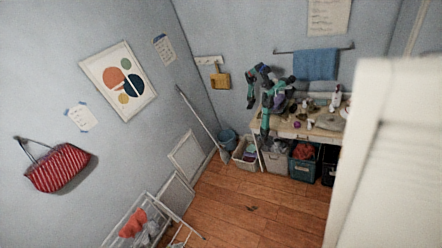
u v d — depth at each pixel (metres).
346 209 0.642
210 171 2.832
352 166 0.495
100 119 1.527
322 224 1.958
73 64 1.330
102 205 1.622
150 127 1.957
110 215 1.694
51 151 1.252
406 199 0.495
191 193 2.528
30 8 1.119
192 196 2.551
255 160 2.464
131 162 1.814
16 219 1.172
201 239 2.139
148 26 1.802
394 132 0.390
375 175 0.492
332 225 0.763
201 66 2.451
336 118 1.713
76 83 1.359
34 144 1.203
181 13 2.054
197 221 2.307
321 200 2.137
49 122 1.254
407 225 0.576
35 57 1.161
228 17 1.875
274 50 1.874
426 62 0.321
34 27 1.142
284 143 2.374
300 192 2.263
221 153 2.758
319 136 1.703
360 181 0.525
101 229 1.639
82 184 1.469
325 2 1.466
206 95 2.735
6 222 1.136
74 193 1.429
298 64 1.797
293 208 2.146
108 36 1.506
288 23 1.692
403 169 0.450
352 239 0.771
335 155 2.112
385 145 0.414
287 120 1.918
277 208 2.189
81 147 1.433
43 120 1.227
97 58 1.440
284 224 2.045
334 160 2.186
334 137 1.641
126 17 1.612
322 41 1.679
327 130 1.695
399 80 0.317
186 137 2.432
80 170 1.337
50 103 1.247
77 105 1.378
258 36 1.882
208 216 2.320
